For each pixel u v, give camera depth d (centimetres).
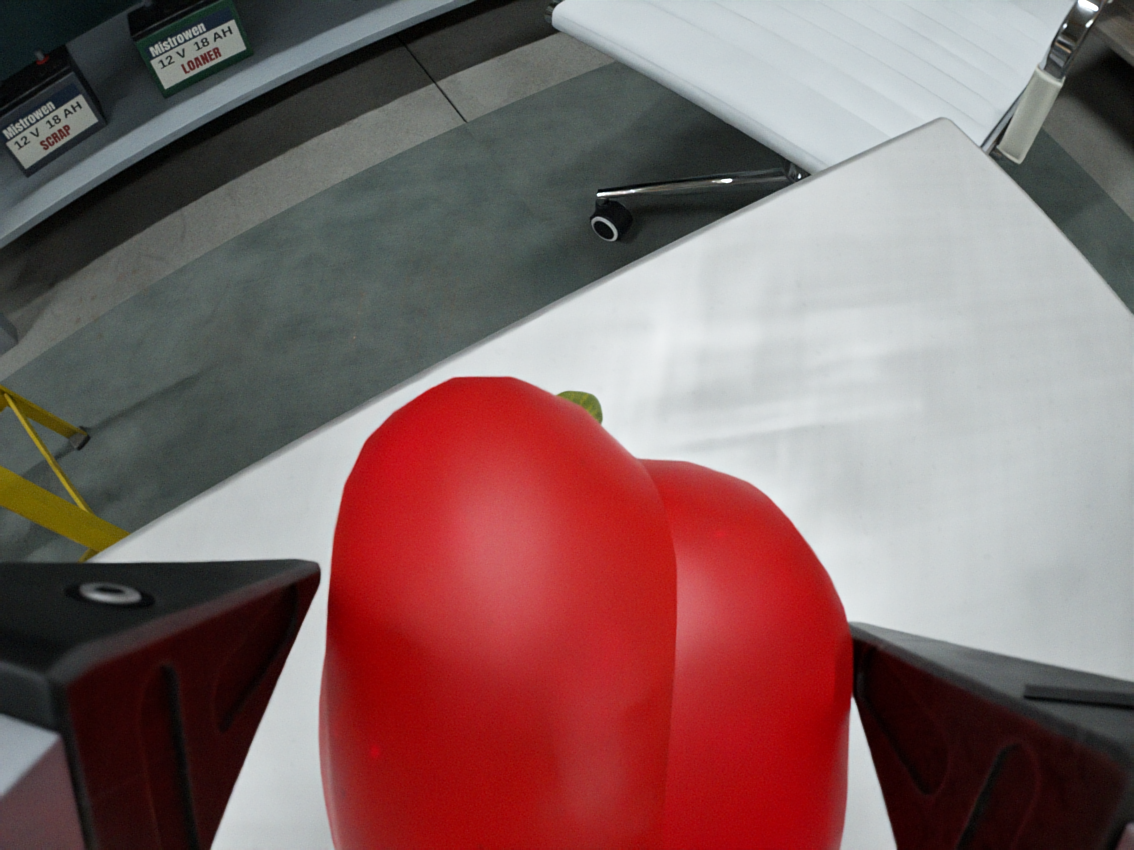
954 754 6.3
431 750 7.1
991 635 14.0
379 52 148.6
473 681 7.2
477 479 8.0
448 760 7.0
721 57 73.1
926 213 18.4
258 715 7.5
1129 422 15.7
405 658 7.4
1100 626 13.8
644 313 17.5
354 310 121.0
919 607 14.3
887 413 16.1
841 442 15.9
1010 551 14.7
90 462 112.0
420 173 132.7
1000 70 73.6
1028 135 63.6
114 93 121.8
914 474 15.5
